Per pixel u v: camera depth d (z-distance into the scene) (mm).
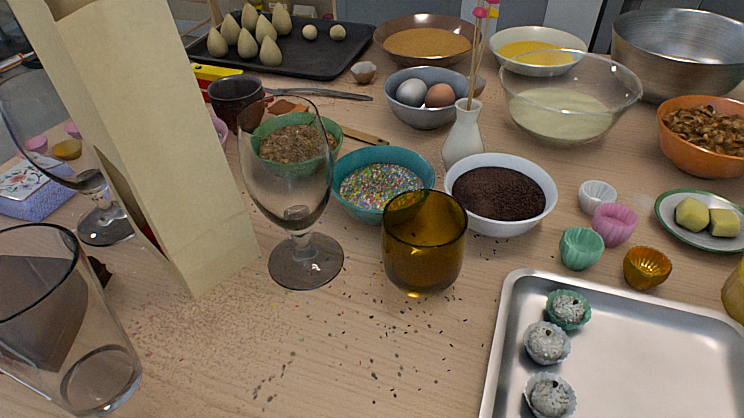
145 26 309
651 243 488
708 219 478
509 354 394
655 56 606
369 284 458
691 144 513
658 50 749
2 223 540
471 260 478
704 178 558
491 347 404
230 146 642
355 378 386
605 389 372
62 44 310
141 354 409
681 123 566
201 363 401
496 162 527
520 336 409
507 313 406
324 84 768
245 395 378
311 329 422
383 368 392
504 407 362
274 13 887
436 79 685
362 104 716
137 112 334
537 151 613
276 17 886
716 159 505
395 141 640
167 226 388
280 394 378
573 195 547
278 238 509
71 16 275
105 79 305
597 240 454
